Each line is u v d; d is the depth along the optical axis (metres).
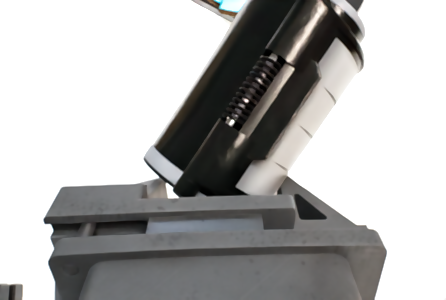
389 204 0.387
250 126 0.154
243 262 0.122
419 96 0.430
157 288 0.115
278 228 0.142
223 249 0.122
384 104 0.425
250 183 0.162
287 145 0.164
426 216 0.385
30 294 0.344
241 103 0.151
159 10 0.450
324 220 0.165
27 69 0.415
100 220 0.138
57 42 0.428
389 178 0.397
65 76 0.415
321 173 0.394
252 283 0.116
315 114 0.167
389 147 0.408
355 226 0.162
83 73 0.418
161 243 0.124
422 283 0.364
